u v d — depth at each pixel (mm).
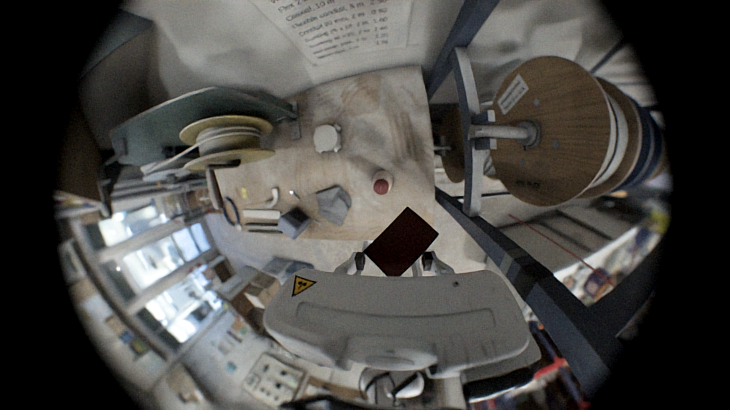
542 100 111
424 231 141
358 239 501
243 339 1644
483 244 196
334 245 1585
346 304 86
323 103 394
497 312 53
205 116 191
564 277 376
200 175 641
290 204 521
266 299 1265
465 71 181
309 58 244
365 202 457
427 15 138
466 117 218
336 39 200
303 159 459
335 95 380
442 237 1306
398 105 357
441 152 797
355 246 1530
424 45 225
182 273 1507
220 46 117
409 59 286
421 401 1761
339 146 400
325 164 448
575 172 83
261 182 526
